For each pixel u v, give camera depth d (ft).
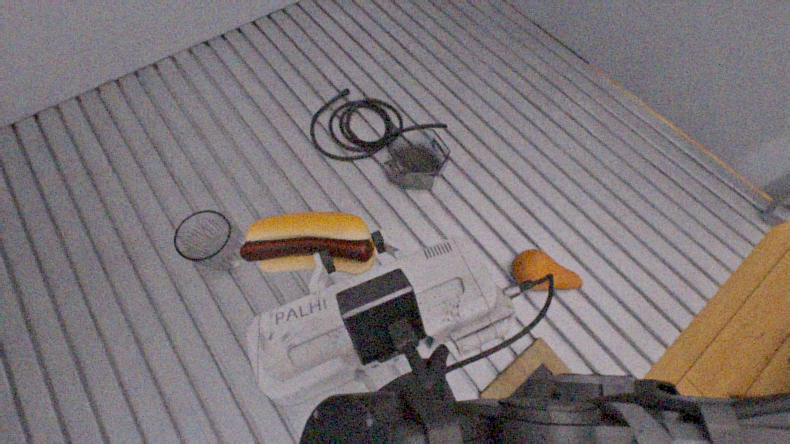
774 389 4.264
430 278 0.883
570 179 2.174
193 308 1.737
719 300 4.712
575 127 2.316
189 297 1.759
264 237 1.050
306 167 2.109
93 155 2.088
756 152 2.060
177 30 2.358
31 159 2.061
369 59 2.511
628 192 2.117
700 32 1.951
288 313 0.853
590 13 2.369
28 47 1.946
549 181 2.148
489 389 1.593
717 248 1.981
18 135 2.175
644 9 2.104
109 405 1.548
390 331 0.587
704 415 0.500
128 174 2.043
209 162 2.097
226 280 1.802
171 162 2.088
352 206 2.008
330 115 2.283
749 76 1.890
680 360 4.368
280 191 2.032
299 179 2.071
